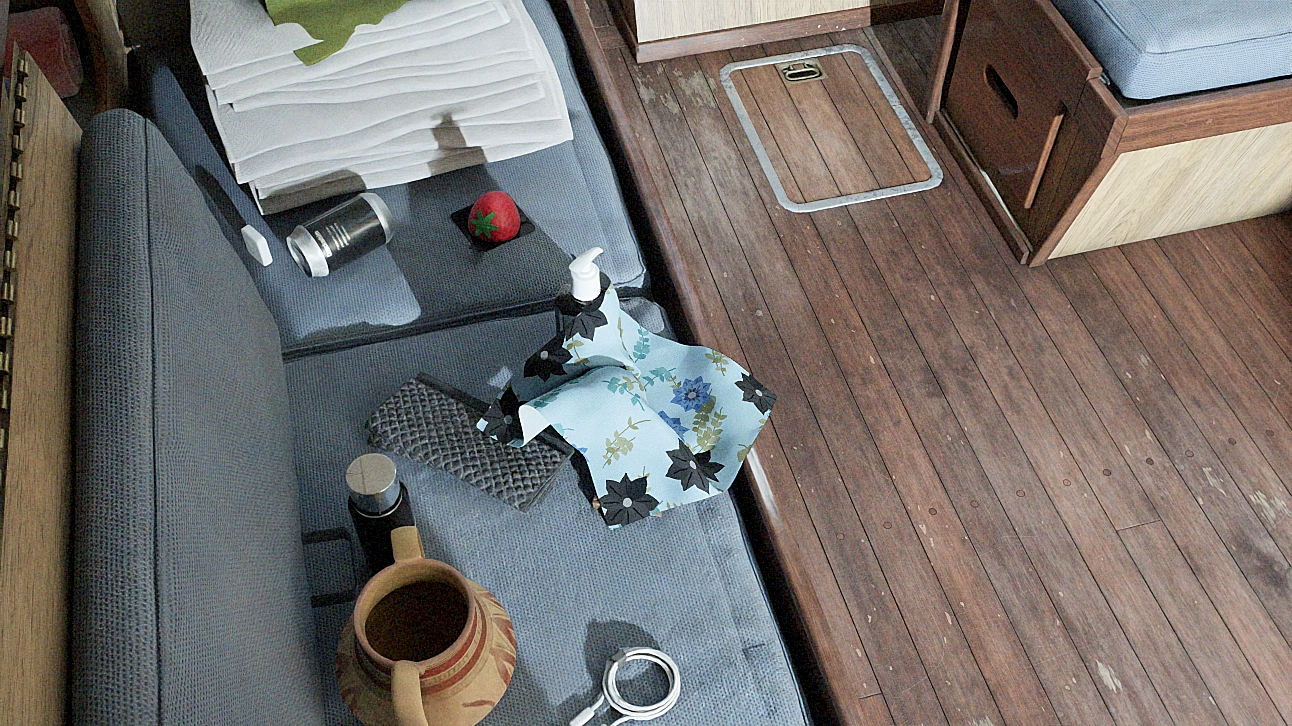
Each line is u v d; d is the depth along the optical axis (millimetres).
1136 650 1676
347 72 1459
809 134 2322
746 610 1221
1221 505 1821
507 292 1478
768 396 1389
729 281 2088
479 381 1388
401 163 1539
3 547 760
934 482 1841
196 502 906
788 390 1946
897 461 1864
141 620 790
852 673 1652
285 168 1512
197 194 1163
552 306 1493
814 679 1196
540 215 1549
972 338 2015
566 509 1286
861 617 1703
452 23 1473
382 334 1451
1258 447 1886
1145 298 2073
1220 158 1949
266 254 1475
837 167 2266
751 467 1304
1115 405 1933
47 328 918
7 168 935
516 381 1309
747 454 1314
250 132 1458
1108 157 1825
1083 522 1801
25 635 754
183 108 1672
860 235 2160
